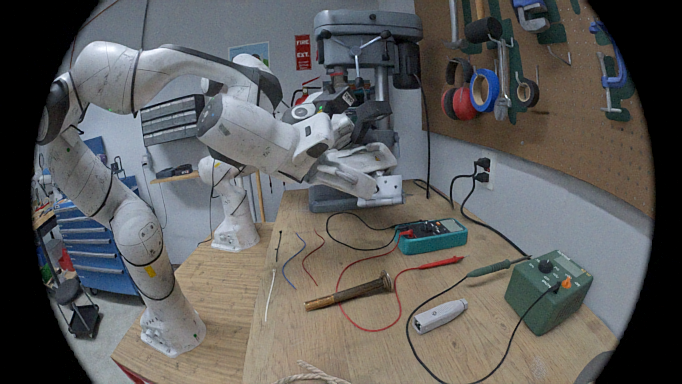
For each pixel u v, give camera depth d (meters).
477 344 0.305
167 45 0.288
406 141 1.340
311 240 0.661
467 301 0.400
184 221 1.716
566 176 0.384
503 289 0.409
